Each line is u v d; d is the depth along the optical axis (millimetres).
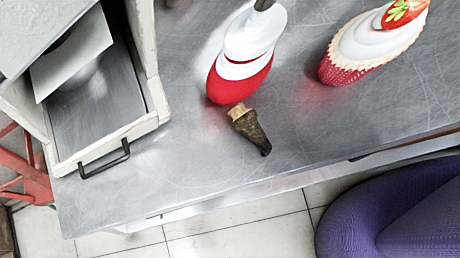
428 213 446
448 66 163
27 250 1637
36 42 208
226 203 681
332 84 207
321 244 694
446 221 398
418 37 170
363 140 199
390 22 147
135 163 349
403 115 180
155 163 331
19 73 240
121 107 315
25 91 354
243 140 263
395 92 182
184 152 305
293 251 776
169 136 315
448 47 162
